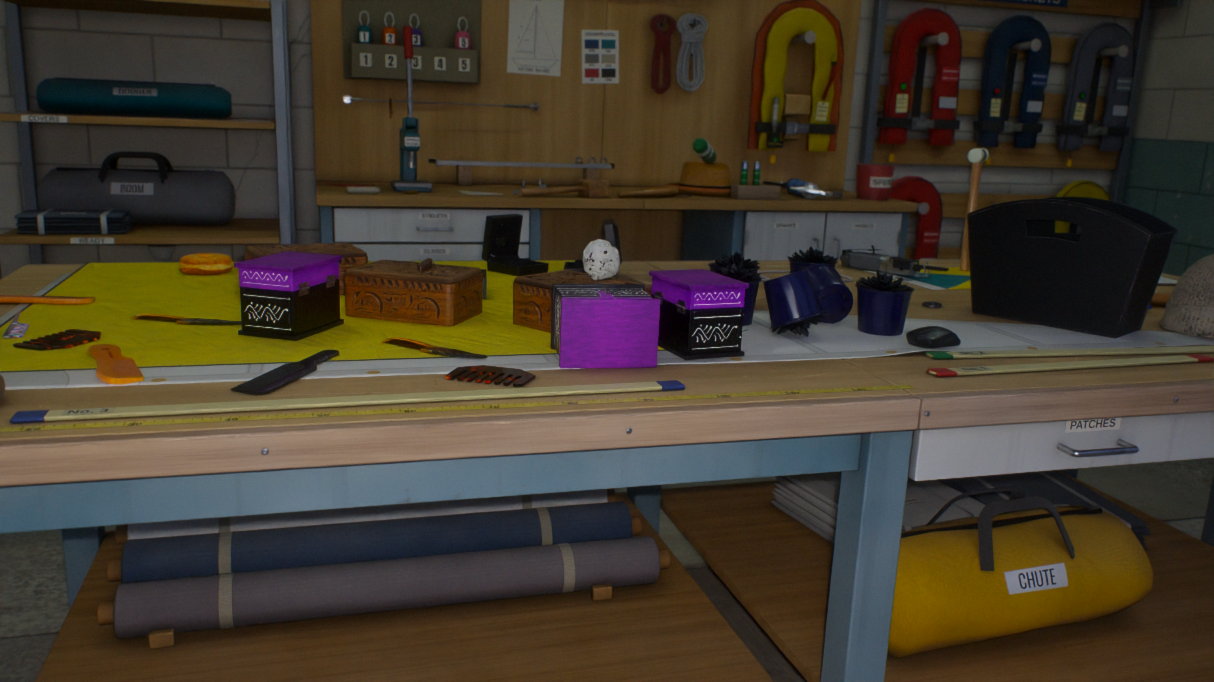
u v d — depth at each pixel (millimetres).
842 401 1278
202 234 3140
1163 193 4481
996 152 4418
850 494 1425
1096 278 1733
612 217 3992
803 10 3893
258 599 1753
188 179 3312
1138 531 2237
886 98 4159
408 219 3225
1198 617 1963
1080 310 1763
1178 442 1527
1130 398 1408
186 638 1741
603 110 3877
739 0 3925
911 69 4139
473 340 1520
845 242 3703
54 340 1405
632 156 3953
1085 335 1744
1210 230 4251
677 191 3540
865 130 4203
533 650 1747
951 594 1726
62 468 1021
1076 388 1389
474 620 1841
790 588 2015
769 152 4116
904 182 4259
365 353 1416
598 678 1669
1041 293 1808
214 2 2931
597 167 3842
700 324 1446
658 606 1920
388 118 3653
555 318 1458
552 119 3826
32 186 3353
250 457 1073
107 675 1621
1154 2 4400
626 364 1397
